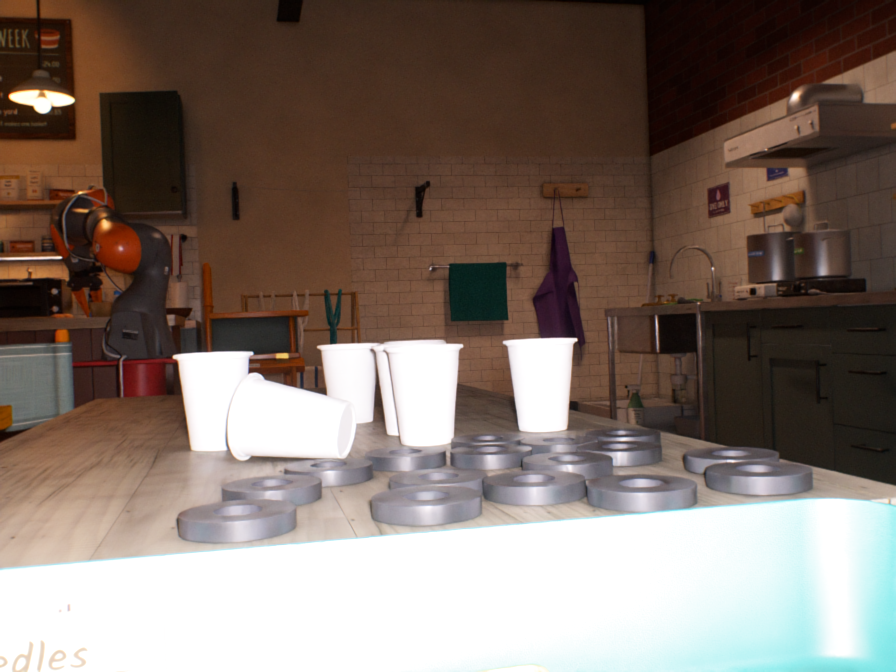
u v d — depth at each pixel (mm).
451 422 798
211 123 5762
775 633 400
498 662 373
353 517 501
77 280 3715
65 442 918
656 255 6355
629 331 5415
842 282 3918
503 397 1265
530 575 376
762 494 517
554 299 6135
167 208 5350
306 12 5888
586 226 6297
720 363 4381
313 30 5897
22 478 689
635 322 5328
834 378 3526
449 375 789
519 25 6193
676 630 390
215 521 454
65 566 338
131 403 1421
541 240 6228
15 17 5497
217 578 350
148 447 851
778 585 401
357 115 5959
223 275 5778
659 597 389
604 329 6326
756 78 5056
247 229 5810
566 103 6265
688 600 392
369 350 995
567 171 6267
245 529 453
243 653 352
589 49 6301
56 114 5553
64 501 584
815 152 4243
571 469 588
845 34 4309
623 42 6354
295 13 5708
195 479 653
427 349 773
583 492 531
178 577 347
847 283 3922
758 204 5053
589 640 382
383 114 5995
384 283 5998
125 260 2935
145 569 344
